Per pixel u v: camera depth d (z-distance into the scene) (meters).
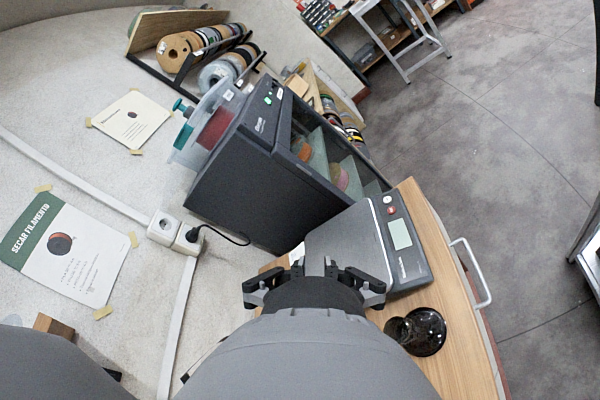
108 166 0.526
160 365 0.377
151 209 0.583
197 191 0.599
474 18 1.540
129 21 0.891
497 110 1.078
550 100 0.784
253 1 1.668
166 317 0.458
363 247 0.389
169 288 0.507
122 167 0.564
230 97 0.606
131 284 0.436
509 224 0.812
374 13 2.286
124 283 0.424
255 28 1.876
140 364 0.347
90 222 0.419
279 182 0.584
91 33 0.640
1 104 0.279
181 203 0.676
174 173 0.712
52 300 0.274
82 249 0.376
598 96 0.499
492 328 0.668
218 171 0.550
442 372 0.216
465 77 1.395
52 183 0.371
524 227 0.745
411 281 0.305
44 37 0.432
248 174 0.561
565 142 0.674
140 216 0.531
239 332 0.074
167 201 0.639
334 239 0.456
